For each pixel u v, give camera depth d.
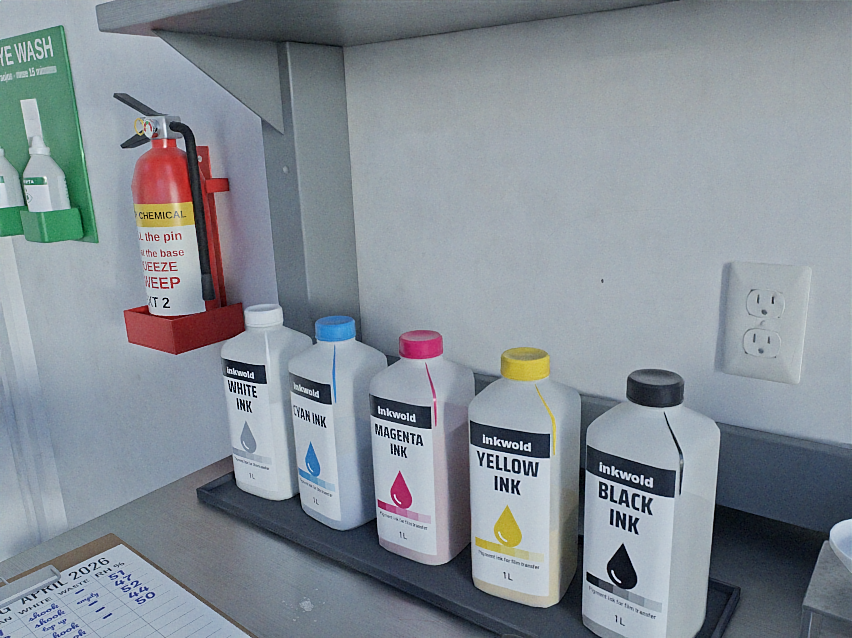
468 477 0.651
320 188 0.869
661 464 0.473
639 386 0.493
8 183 1.441
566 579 0.590
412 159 0.873
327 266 0.897
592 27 0.701
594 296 0.769
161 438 1.410
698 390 0.723
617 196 0.726
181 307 1.071
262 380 0.724
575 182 0.751
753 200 0.650
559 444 0.541
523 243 0.806
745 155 0.645
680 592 0.498
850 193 0.602
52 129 1.365
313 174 0.856
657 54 0.670
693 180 0.677
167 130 1.028
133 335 1.117
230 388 0.753
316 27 0.712
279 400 0.735
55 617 0.589
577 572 0.624
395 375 0.619
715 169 0.663
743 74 0.630
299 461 0.718
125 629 0.571
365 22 0.692
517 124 0.775
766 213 0.646
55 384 1.648
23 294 1.637
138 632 0.567
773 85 0.618
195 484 0.816
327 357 0.672
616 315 0.758
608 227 0.740
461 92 0.808
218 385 1.244
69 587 0.628
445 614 0.581
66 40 1.276
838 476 0.620
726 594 0.587
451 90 0.816
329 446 0.676
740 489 0.676
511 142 0.785
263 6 0.588
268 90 0.807
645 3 0.644
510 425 0.543
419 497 0.622
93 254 1.399
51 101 1.342
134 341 1.119
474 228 0.842
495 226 0.823
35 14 1.318
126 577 0.639
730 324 0.683
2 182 1.432
